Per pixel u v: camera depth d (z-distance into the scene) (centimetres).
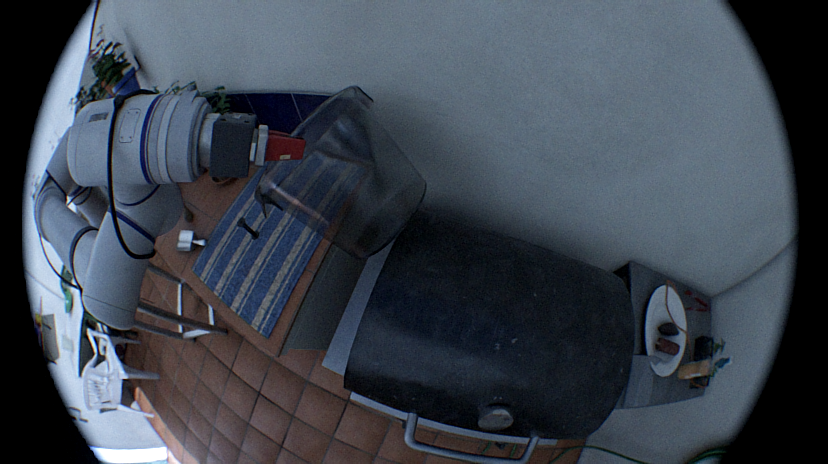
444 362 32.8
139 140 10.8
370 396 35.5
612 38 17.2
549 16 19.8
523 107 34.2
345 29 31.4
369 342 34.6
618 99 24.1
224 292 43.8
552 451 79.5
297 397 100.0
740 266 21.3
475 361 32.3
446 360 32.8
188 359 100.3
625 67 19.4
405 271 38.8
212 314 106.0
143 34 26.7
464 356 32.6
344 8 27.7
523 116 35.7
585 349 30.9
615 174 35.2
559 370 30.1
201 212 55.0
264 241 50.2
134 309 15.1
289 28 32.3
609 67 21.0
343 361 44.8
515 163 45.2
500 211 60.3
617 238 48.5
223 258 47.8
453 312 35.4
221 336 112.2
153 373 83.0
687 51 9.6
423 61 33.7
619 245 50.1
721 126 11.9
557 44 22.7
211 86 51.4
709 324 35.3
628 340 30.3
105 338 54.6
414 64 34.7
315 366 109.5
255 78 45.9
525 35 23.9
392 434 92.7
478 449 86.7
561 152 38.0
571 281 38.9
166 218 23.2
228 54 39.4
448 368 32.5
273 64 41.1
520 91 32.0
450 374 32.2
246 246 49.5
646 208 36.4
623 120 26.2
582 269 42.4
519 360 31.6
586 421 26.9
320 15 29.3
